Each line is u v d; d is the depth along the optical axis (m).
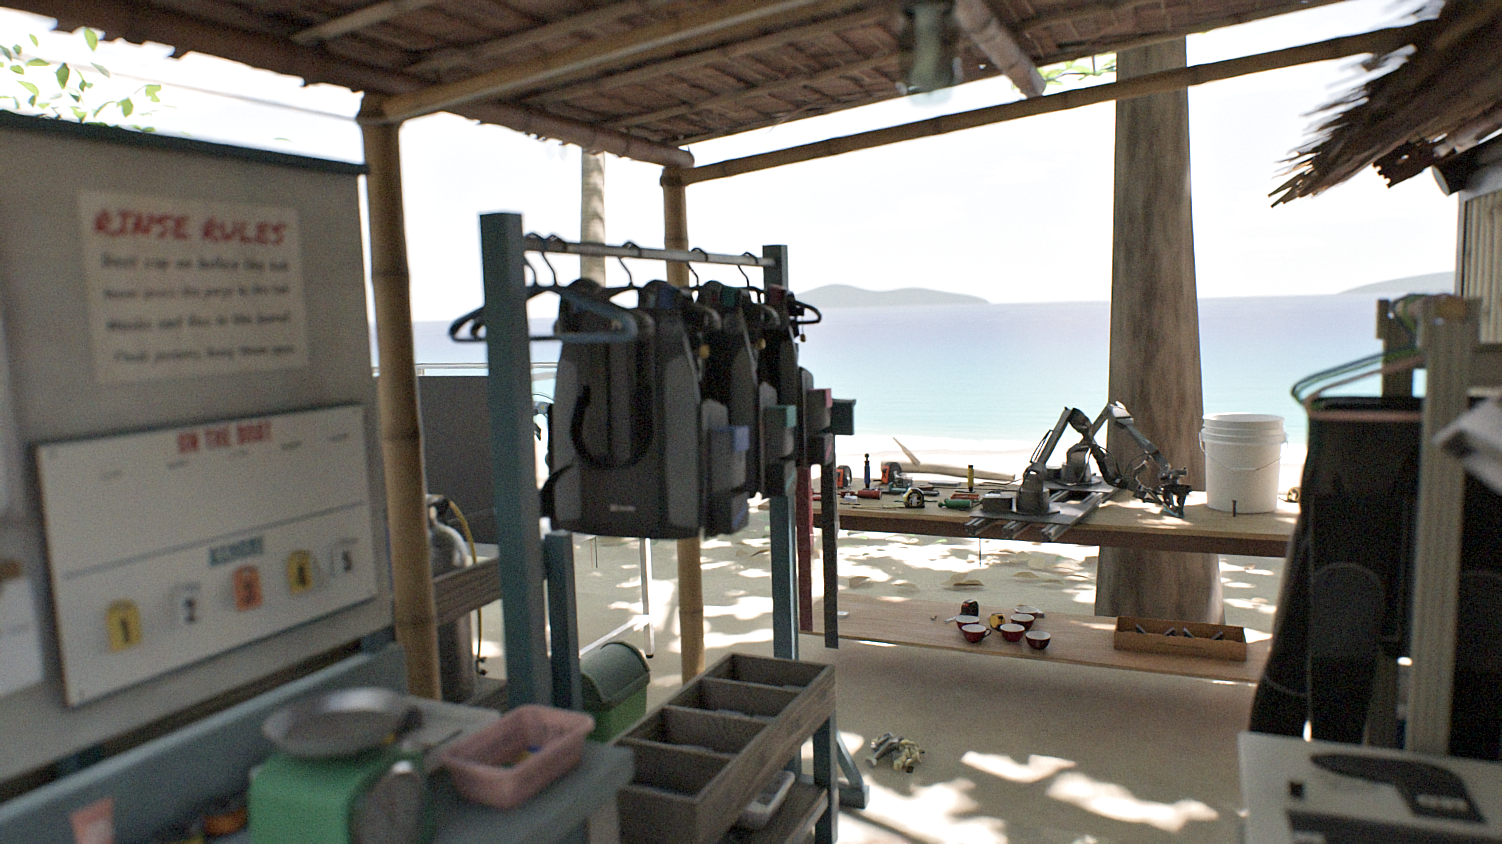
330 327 1.887
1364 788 1.694
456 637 2.625
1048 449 3.834
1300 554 2.090
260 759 1.748
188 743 1.620
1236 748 3.615
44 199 1.406
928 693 4.235
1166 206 4.796
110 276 1.496
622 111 2.886
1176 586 4.910
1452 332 1.716
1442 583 1.767
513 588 2.000
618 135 2.915
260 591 1.713
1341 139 2.494
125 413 1.524
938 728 3.881
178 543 1.589
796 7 1.695
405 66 2.227
